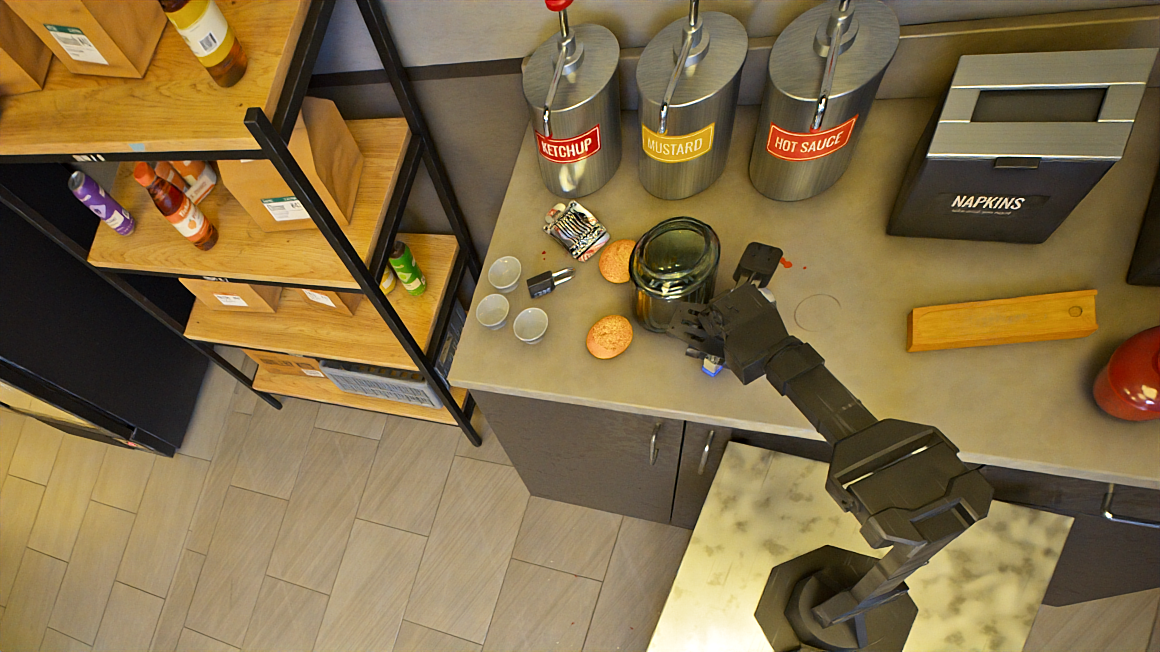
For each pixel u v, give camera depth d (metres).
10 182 1.746
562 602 1.920
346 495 2.266
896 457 0.615
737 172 1.016
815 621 0.896
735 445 1.047
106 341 2.137
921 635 0.914
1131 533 0.965
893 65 0.900
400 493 2.185
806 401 0.660
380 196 1.271
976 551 0.905
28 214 1.436
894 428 0.605
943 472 0.573
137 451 2.691
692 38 0.836
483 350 1.138
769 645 0.984
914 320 0.874
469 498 2.086
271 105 0.941
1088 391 0.807
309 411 2.384
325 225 1.091
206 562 2.460
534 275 1.123
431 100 1.240
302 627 2.252
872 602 0.785
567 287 1.096
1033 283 0.846
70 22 0.980
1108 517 0.867
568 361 1.075
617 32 0.997
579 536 1.931
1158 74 0.813
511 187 1.167
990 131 0.757
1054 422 0.816
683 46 0.837
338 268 1.283
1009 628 0.878
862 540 0.959
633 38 0.998
